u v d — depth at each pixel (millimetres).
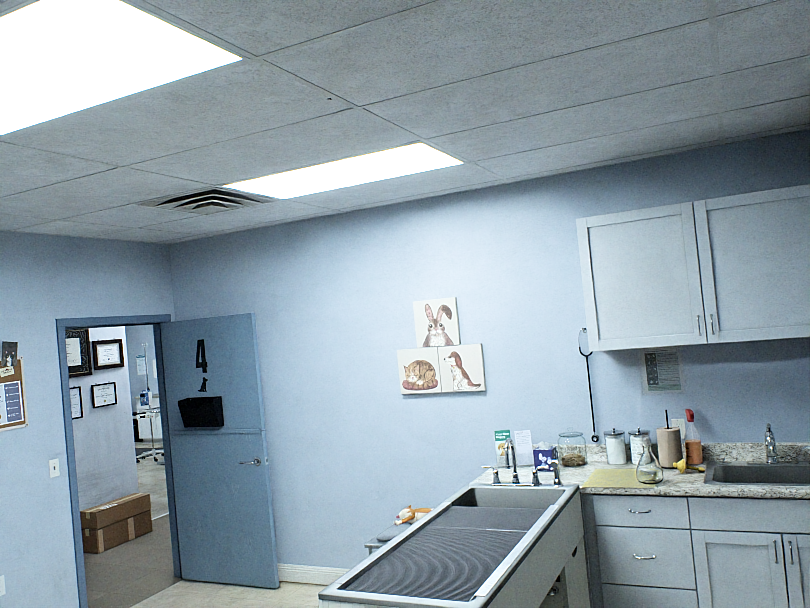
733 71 2575
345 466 4936
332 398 4973
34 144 2653
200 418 5194
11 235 4396
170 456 5481
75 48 1848
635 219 3738
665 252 3684
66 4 1611
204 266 5462
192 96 2298
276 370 5181
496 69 2318
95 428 6716
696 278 3612
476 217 4476
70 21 1695
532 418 4340
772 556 3225
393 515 4777
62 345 4634
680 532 3396
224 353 5168
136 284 5278
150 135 2679
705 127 3406
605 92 2687
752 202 3493
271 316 5191
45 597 4366
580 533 3505
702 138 3641
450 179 4089
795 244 3422
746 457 3802
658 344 3699
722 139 3699
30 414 4394
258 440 5043
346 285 4905
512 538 2874
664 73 2526
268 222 5003
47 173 3095
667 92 2763
